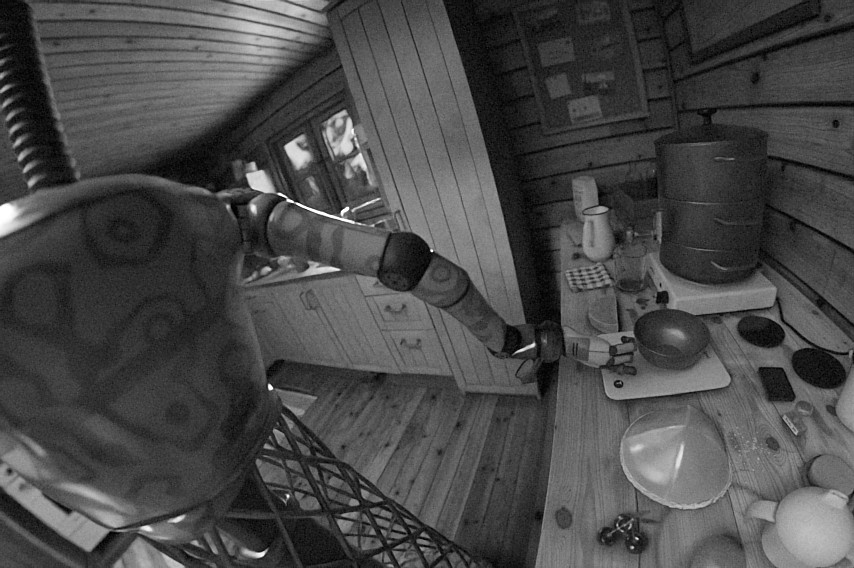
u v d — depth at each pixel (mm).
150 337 133
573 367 549
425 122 925
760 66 437
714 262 466
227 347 196
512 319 1199
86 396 96
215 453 175
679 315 469
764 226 588
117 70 658
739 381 364
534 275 1511
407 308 1378
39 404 73
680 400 390
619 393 434
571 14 977
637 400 427
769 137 490
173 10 583
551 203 1461
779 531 143
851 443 186
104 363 106
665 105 1031
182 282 161
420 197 1073
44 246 83
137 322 126
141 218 141
